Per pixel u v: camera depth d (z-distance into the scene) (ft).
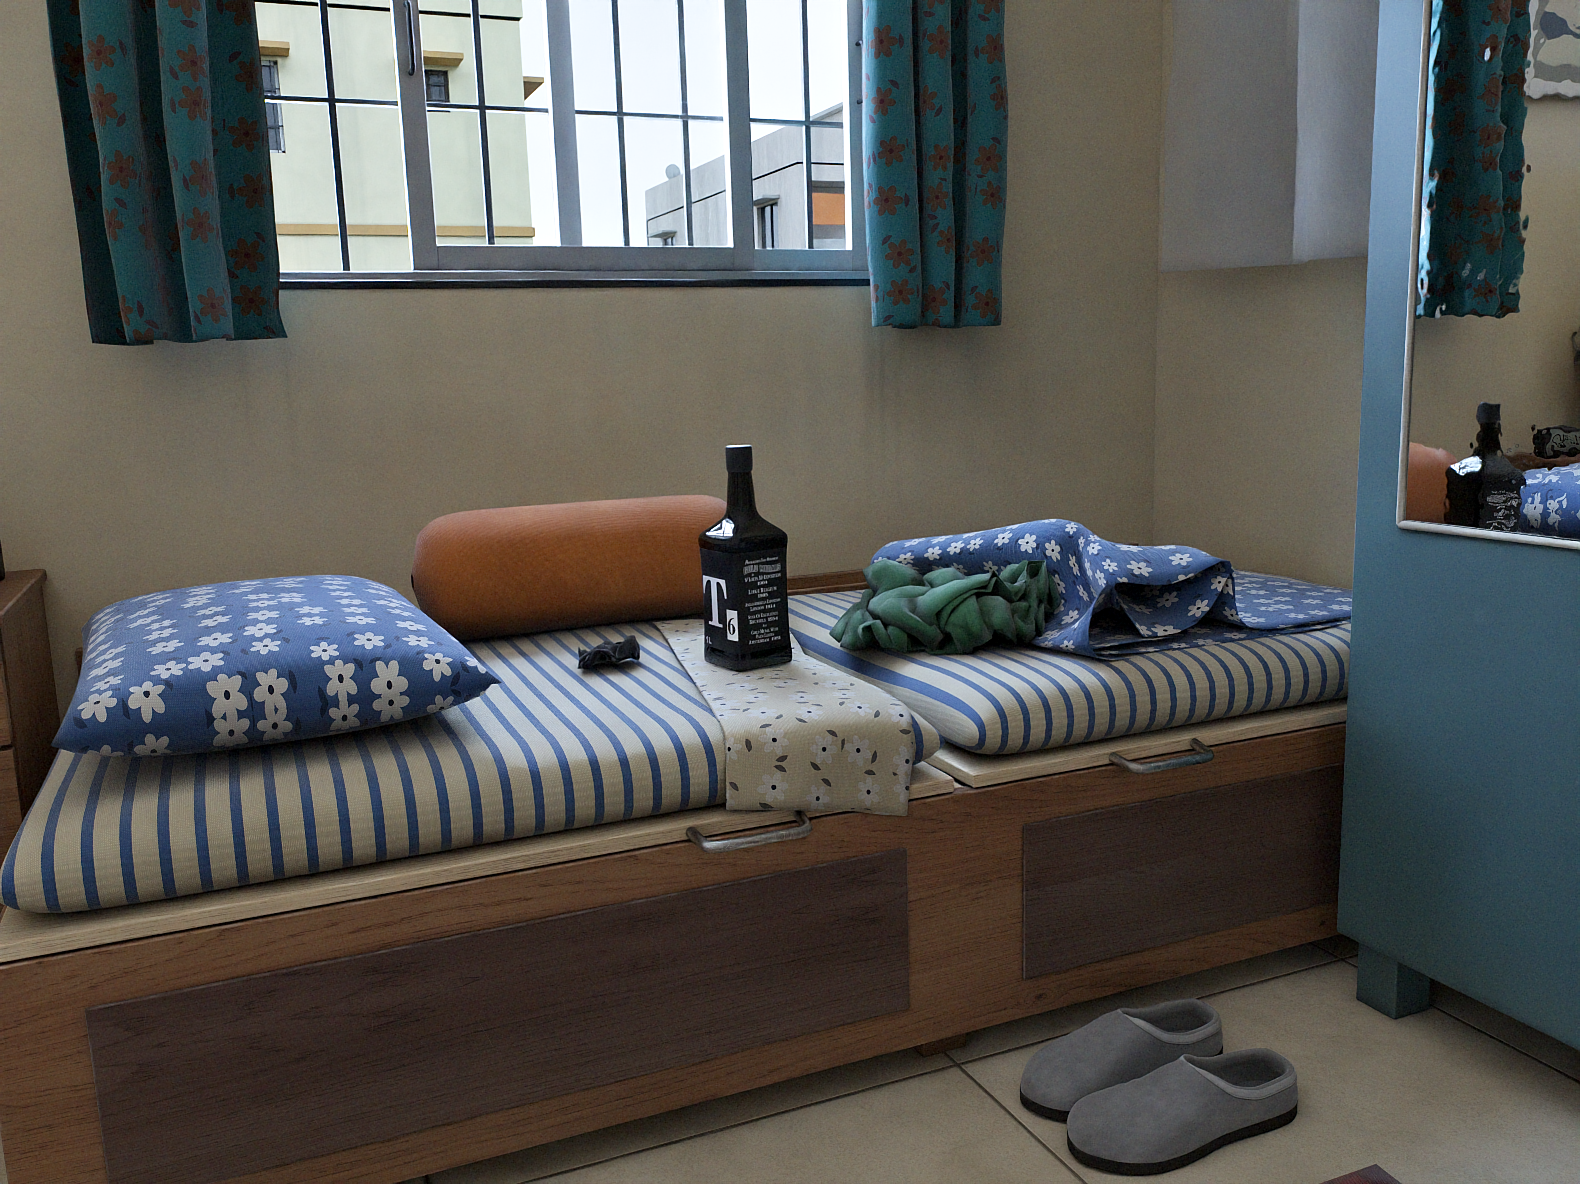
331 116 6.803
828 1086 4.832
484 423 6.792
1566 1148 4.321
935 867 4.694
